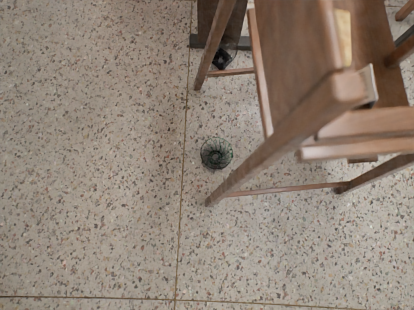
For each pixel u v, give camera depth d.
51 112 1.171
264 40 0.514
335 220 1.096
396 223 1.098
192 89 1.200
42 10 1.266
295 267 1.059
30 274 1.043
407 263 1.069
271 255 1.066
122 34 1.249
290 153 1.148
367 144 0.359
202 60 0.947
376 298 1.043
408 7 1.200
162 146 1.147
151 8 1.277
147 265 1.053
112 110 1.176
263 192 0.960
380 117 0.394
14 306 1.022
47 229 1.076
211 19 1.061
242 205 1.103
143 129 1.161
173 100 1.189
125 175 1.121
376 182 1.129
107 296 1.031
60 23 1.255
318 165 1.140
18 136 1.148
